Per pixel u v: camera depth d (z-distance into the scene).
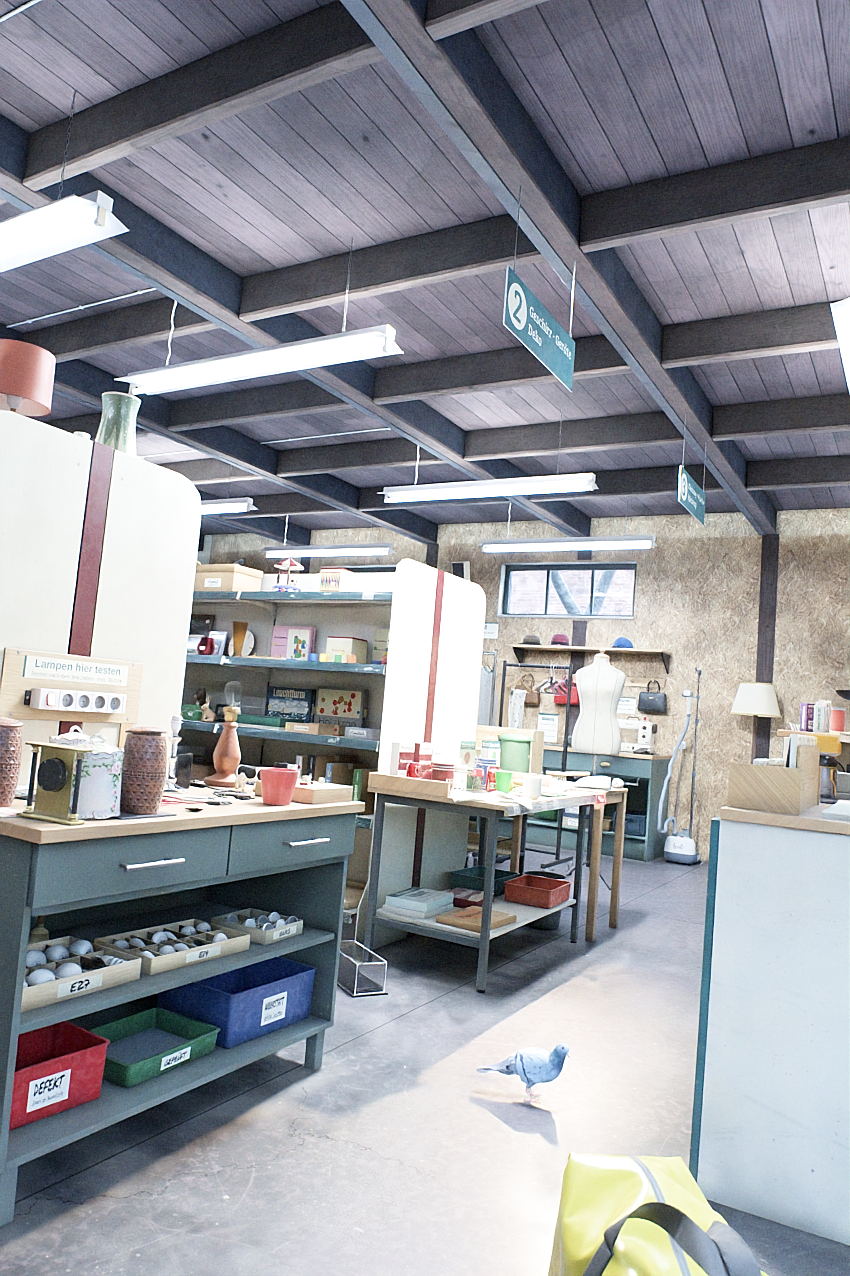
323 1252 1.696
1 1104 1.667
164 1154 2.012
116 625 2.623
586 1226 1.385
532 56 2.569
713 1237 1.205
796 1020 1.956
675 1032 3.132
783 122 2.751
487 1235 1.799
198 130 3.041
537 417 5.709
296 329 4.472
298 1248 1.702
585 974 3.785
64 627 2.464
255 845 2.257
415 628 4.145
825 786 2.514
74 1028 2.058
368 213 3.488
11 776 1.933
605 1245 1.307
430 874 4.335
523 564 8.767
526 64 2.604
